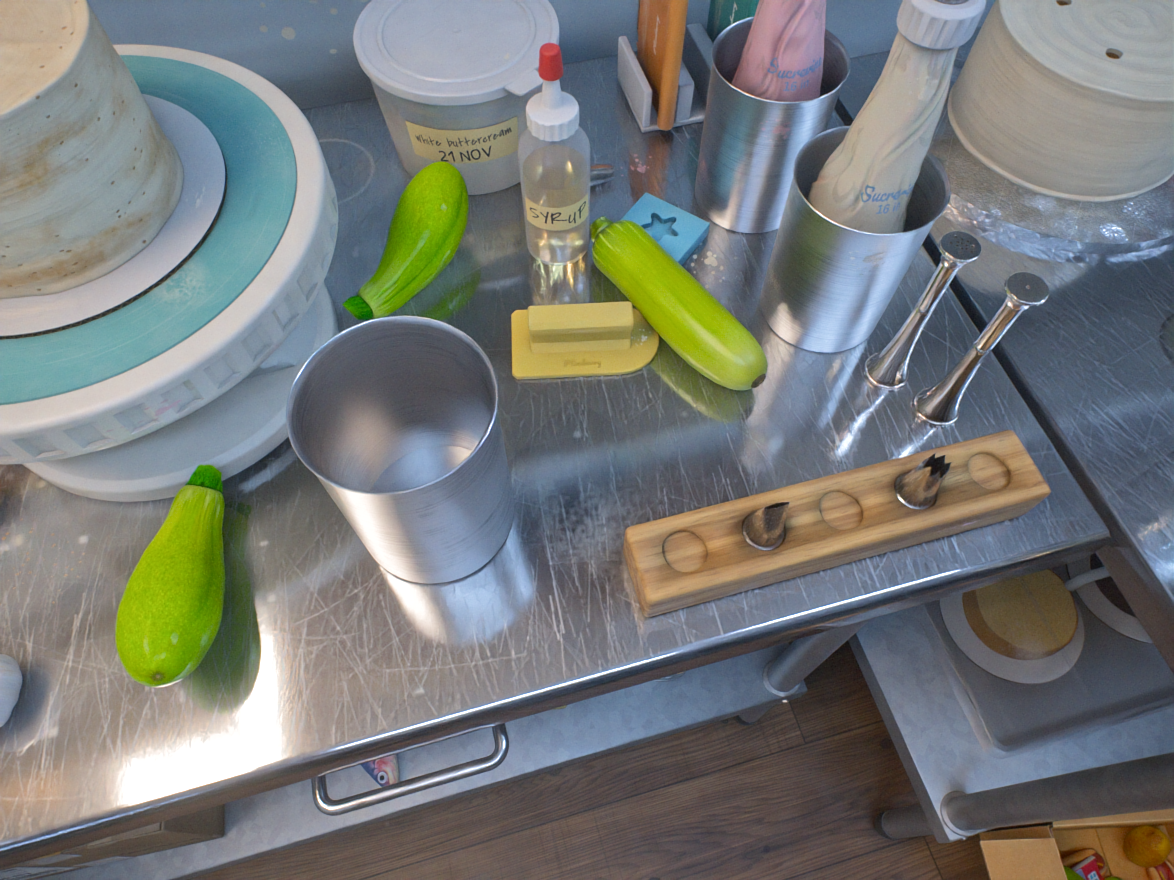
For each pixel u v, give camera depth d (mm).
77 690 491
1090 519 548
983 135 692
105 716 484
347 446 502
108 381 413
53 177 390
